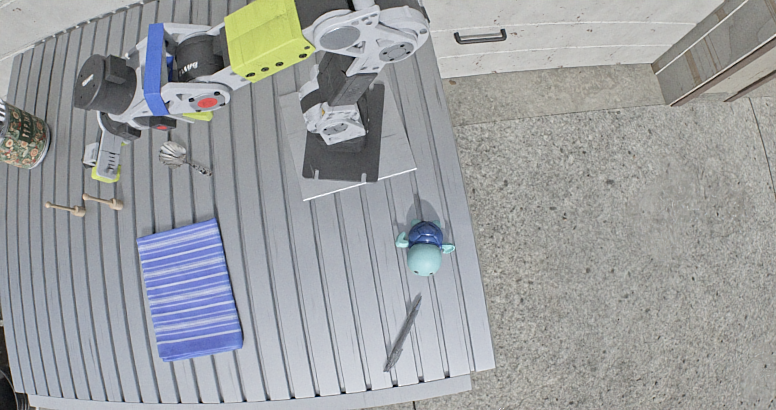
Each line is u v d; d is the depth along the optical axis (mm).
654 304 1441
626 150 1567
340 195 703
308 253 685
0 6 677
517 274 1482
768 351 1363
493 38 1269
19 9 714
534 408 1378
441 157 713
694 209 1512
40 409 1368
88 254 687
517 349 1427
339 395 640
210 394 637
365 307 666
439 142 718
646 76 1635
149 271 666
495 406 1385
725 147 1564
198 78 368
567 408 1372
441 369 643
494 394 1395
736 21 1068
